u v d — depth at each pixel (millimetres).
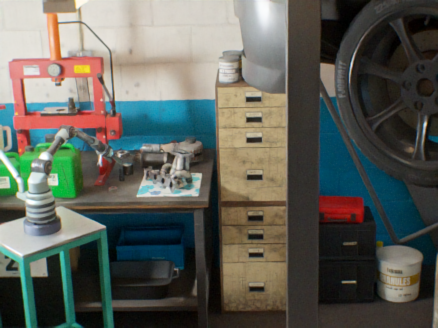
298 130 2541
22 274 3716
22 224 4014
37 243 3792
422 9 2424
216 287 5206
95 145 4328
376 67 2582
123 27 5005
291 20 2436
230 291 4830
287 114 2528
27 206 3865
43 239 3833
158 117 5171
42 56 5078
